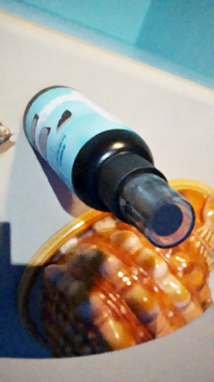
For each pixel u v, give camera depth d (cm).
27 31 32.0
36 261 36.3
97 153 25.1
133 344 31.1
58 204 36.4
